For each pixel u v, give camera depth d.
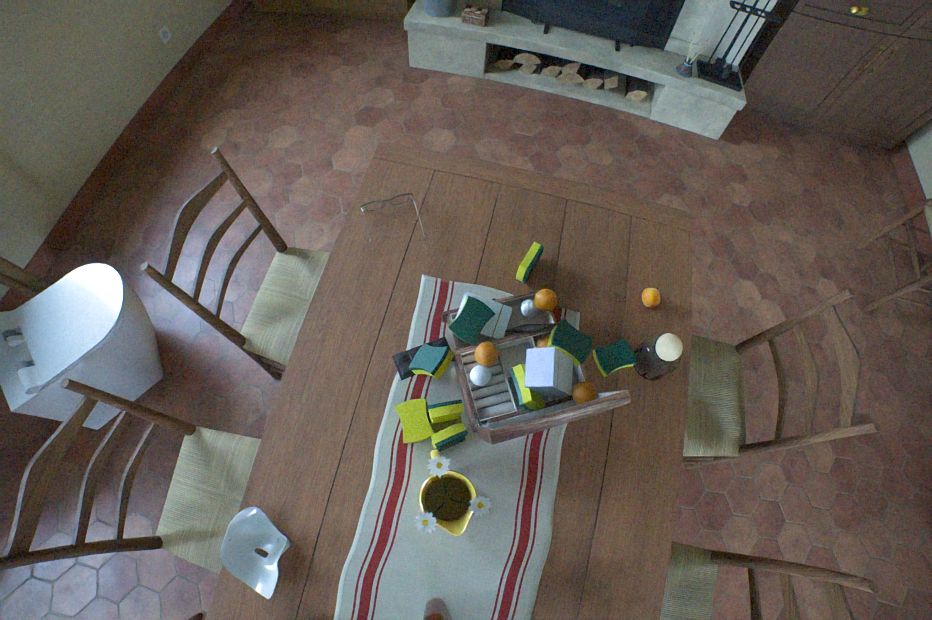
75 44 1.777
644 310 1.142
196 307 1.133
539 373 0.864
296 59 2.576
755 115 2.619
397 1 2.566
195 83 2.480
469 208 1.239
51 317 1.362
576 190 1.285
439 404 0.932
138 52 2.108
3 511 1.482
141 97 2.226
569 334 0.973
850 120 2.413
